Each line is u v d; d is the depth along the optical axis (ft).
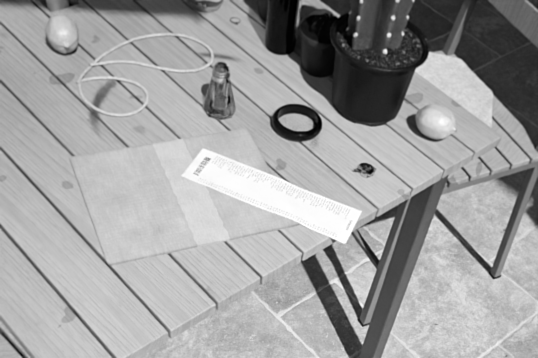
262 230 3.554
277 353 6.174
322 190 3.786
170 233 3.464
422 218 4.691
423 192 4.566
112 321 3.159
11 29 4.177
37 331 3.080
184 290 3.305
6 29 4.205
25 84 3.933
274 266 3.455
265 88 4.190
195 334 6.169
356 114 4.064
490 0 5.720
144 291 3.271
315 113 4.032
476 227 7.350
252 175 3.757
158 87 4.067
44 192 3.521
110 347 3.084
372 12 3.698
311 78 4.300
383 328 5.597
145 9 4.469
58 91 3.937
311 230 3.618
